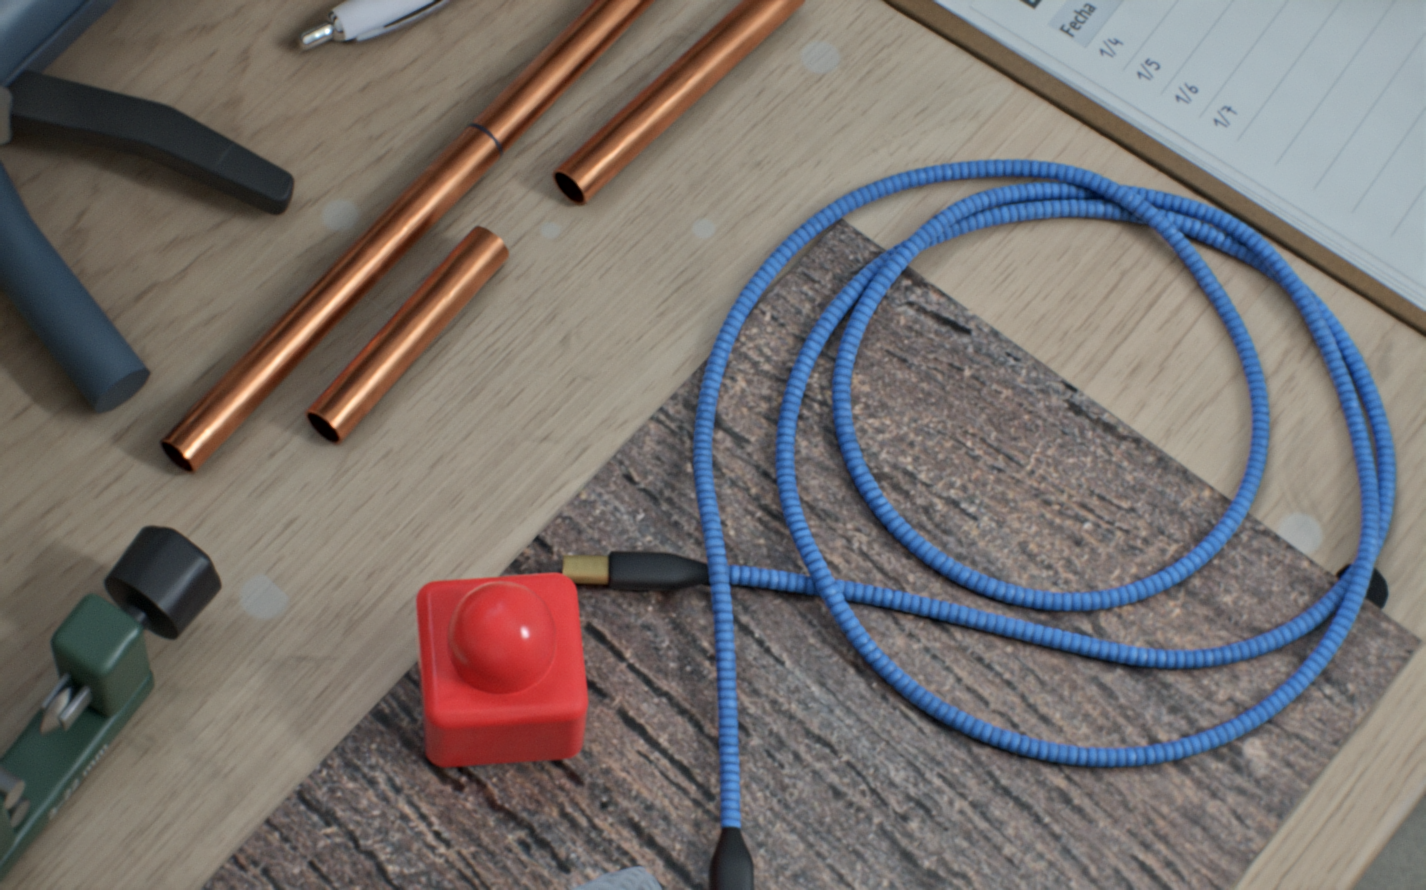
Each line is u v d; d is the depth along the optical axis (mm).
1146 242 1096
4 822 935
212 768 985
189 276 1062
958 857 989
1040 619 1028
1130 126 1113
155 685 996
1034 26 1127
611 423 1049
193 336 1052
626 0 1107
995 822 995
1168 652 1019
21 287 1028
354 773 987
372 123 1094
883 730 1006
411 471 1036
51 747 971
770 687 1010
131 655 957
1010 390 1064
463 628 950
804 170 1098
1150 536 1044
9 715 987
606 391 1054
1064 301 1083
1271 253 1083
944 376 1065
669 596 1022
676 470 1042
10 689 991
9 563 1011
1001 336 1073
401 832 979
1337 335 1078
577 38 1098
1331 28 1137
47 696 958
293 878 970
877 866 986
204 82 1097
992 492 1047
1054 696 1016
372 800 983
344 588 1016
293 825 977
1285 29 1136
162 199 1075
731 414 1052
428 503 1031
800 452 1048
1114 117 1114
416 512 1030
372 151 1089
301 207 1077
